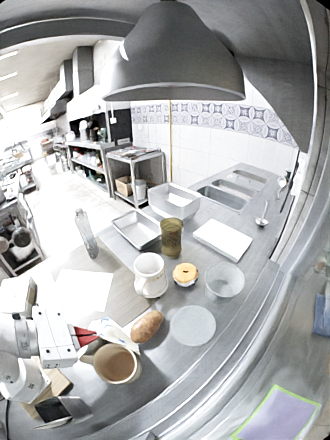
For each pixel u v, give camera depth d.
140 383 0.264
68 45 1.663
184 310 0.426
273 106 0.319
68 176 4.110
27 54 1.267
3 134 5.058
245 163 1.523
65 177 4.073
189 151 1.977
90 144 2.537
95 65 2.338
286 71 0.225
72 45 1.724
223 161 1.705
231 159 1.622
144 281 0.408
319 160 0.276
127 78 0.103
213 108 1.460
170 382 0.266
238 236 0.631
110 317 0.407
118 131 2.393
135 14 0.121
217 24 0.143
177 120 1.864
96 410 0.189
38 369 0.228
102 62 2.164
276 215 0.774
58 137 5.211
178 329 0.381
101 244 0.648
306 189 0.339
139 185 2.300
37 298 0.433
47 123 6.611
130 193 2.550
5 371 0.083
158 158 2.438
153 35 0.081
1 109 3.482
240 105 1.242
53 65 2.383
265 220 0.714
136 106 2.221
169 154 2.243
